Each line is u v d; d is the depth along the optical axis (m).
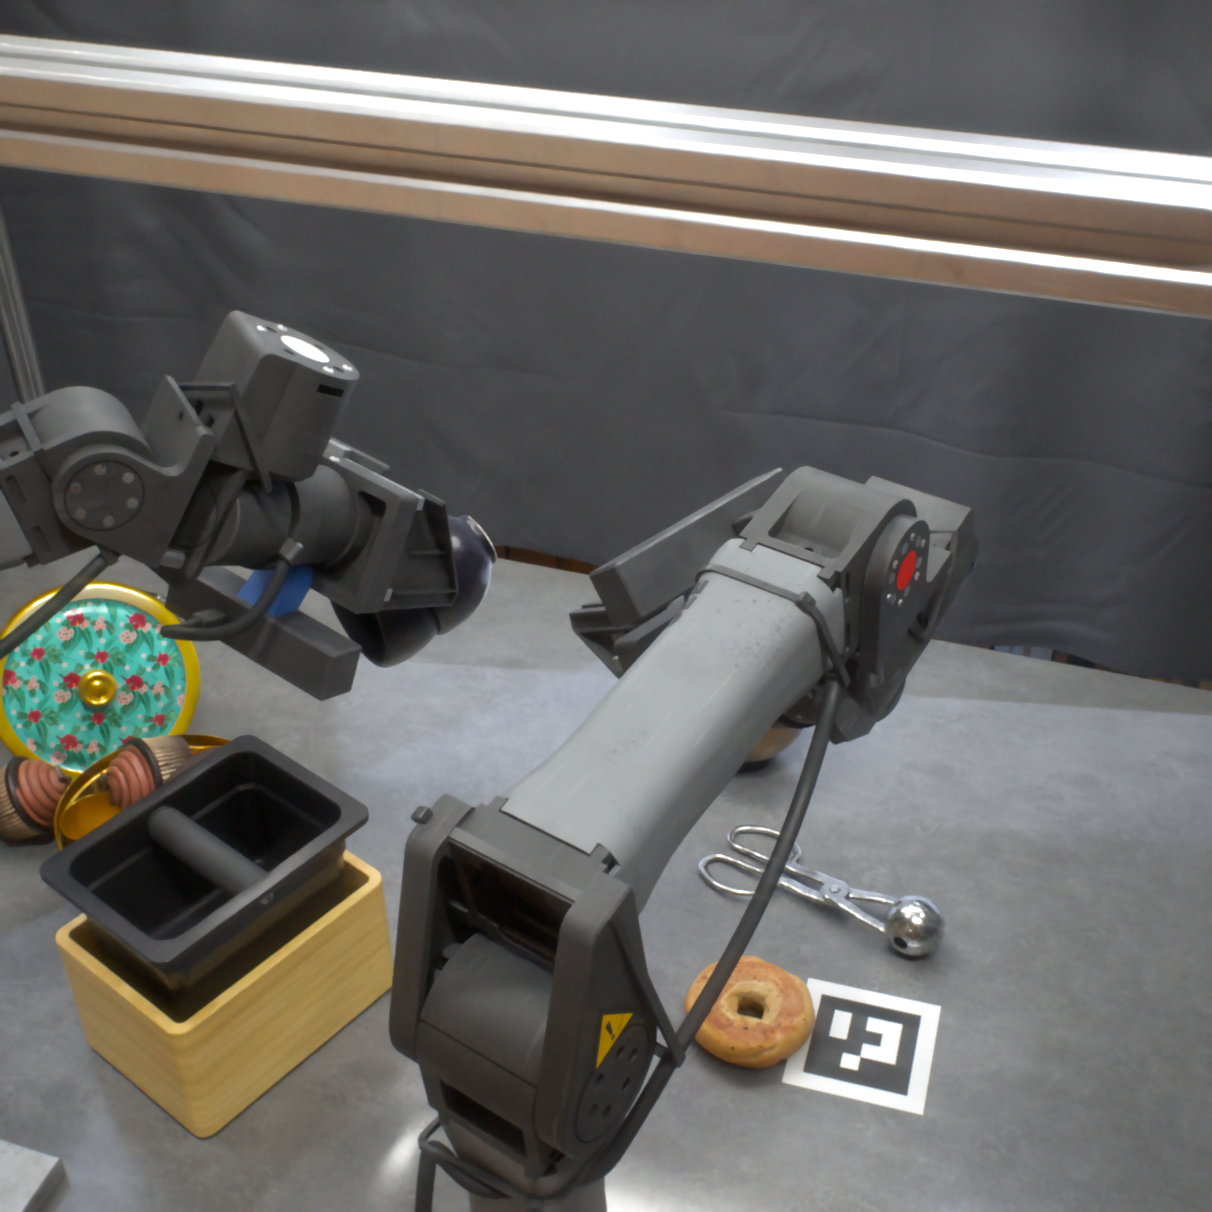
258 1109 1.067
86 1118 1.063
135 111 0.301
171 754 1.212
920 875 1.236
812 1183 1.018
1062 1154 1.033
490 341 1.478
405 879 0.594
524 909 0.623
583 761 0.611
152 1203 1.011
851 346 1.360
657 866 0.610
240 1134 1.052
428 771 1.339
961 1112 1.060
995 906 1.209
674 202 0.281
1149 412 1.298
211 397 0.801
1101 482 1.354
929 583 0.733
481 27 1.309
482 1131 0.627
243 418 0.777
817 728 0.679
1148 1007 1.129
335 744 1.368
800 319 1.359
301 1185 1.020
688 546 0.785
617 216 0.281
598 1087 0.596
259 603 0.850
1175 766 1.334
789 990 1.109
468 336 1.477
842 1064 1.092
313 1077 1.088
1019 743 1.360
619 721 0.624
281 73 0.302
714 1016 1.091
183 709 1.334
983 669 1.442
